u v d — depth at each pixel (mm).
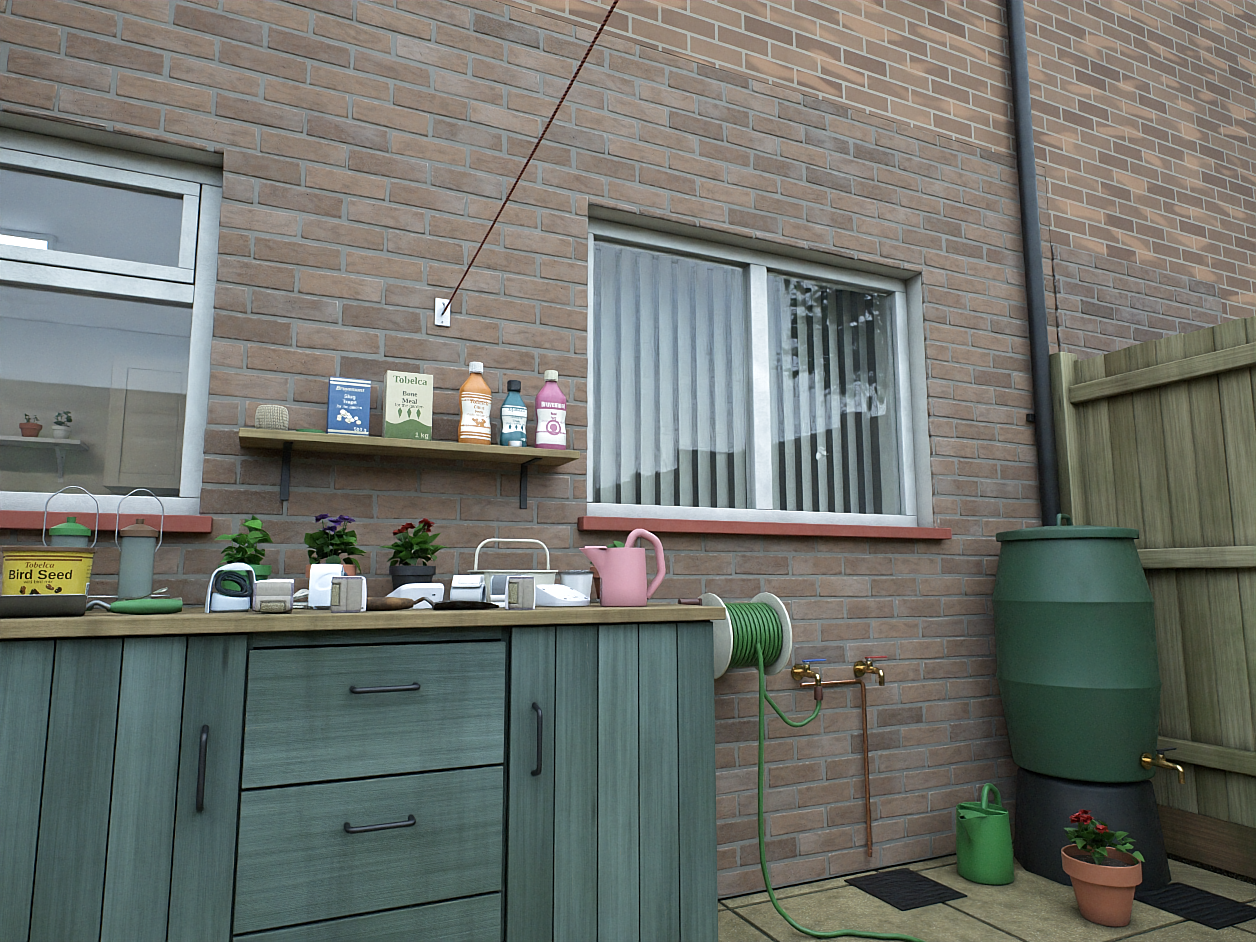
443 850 1590
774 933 2190
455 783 1615
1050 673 2600
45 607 1420
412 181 2299
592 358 2565
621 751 1770
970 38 3385
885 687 2784
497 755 1657
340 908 1501
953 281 3165
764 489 2779
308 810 1499
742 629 2295
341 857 1512
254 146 2128
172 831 1406
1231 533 2693
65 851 1340
